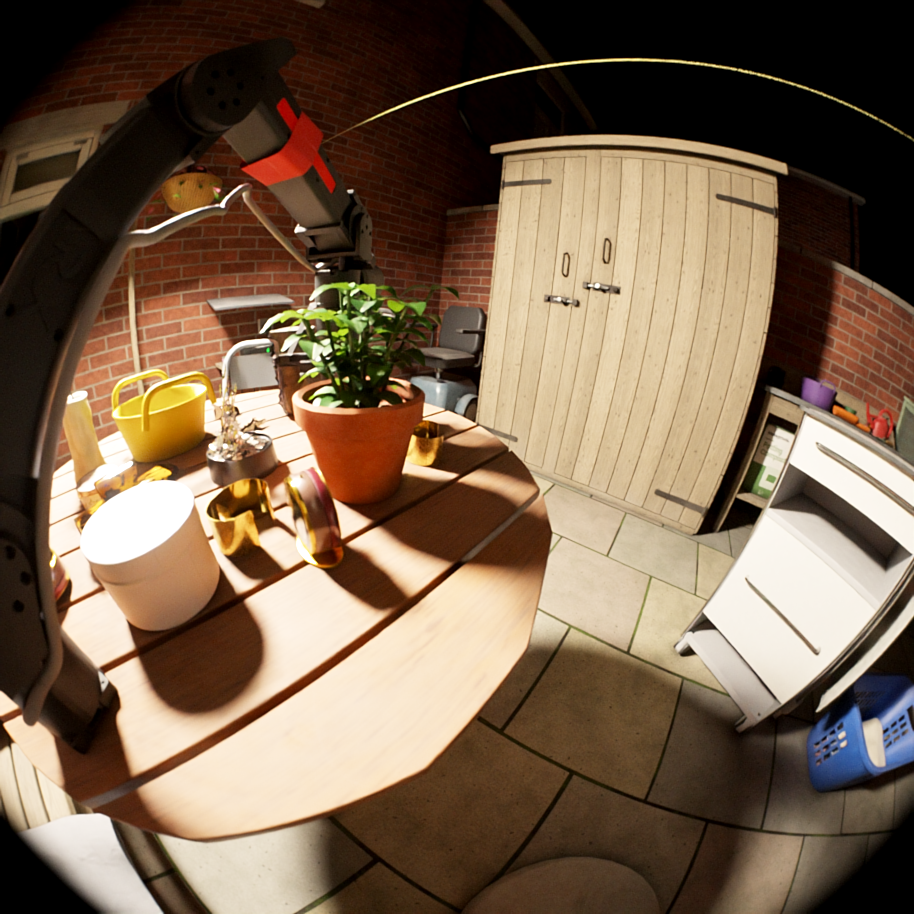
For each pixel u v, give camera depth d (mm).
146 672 104
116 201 58
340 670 146
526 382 1809
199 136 79
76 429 204
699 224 944
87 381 867
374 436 242
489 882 273
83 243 53
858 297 738
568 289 1473
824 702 292
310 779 89
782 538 520
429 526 272
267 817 65
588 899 180
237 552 206
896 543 301
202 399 351
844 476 361
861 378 893
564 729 639
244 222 1233
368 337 235
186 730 87
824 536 452
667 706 657
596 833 360
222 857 192
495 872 296
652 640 890
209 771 74
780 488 551
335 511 197
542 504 317
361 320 211
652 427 1445
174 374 1286
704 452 1303
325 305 334
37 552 51
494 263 1661
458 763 558
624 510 1643
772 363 1317
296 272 1641
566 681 778
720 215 859
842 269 748
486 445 437
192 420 336
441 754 113
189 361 1335
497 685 149
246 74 66
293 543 232
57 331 58
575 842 347
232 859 199
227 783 72
